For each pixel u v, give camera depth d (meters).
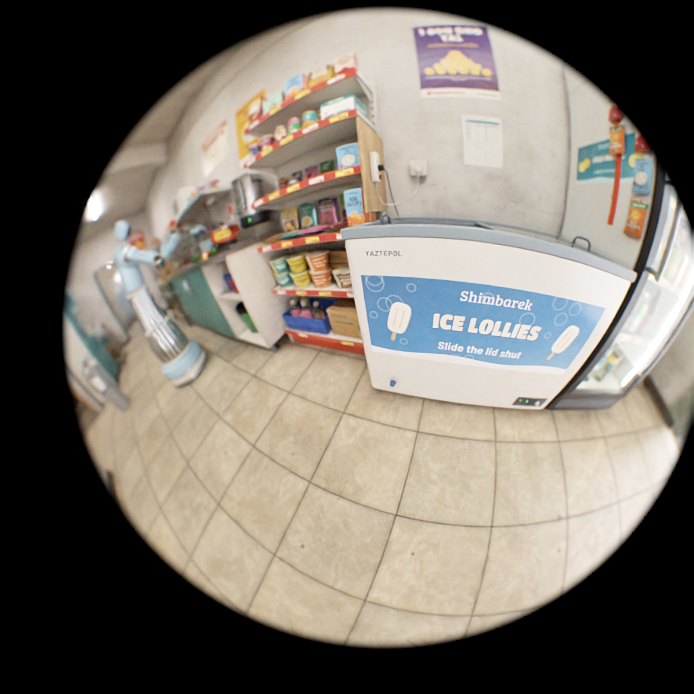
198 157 0.770
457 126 0.516
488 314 0.496
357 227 0.460
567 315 0.394
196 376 1.045
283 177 0.865
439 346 0.631
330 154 0.733
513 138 0.456
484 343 0.563
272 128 0.573
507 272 0.404
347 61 0.244
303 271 1.019
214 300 1.075
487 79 0.268
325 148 0.710
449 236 0.403
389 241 0.458
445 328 0.577
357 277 0.558
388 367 0.792
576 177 0.381
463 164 0.645
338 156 0.578
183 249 1.087
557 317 0.412
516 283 0.411
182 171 0.870
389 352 0.728
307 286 1.083
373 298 0.590
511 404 0.718
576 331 0.406
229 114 0.510
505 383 0.646
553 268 0.344
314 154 0.742
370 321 0.656
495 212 0.747
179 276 1.123
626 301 0.268
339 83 0.338
